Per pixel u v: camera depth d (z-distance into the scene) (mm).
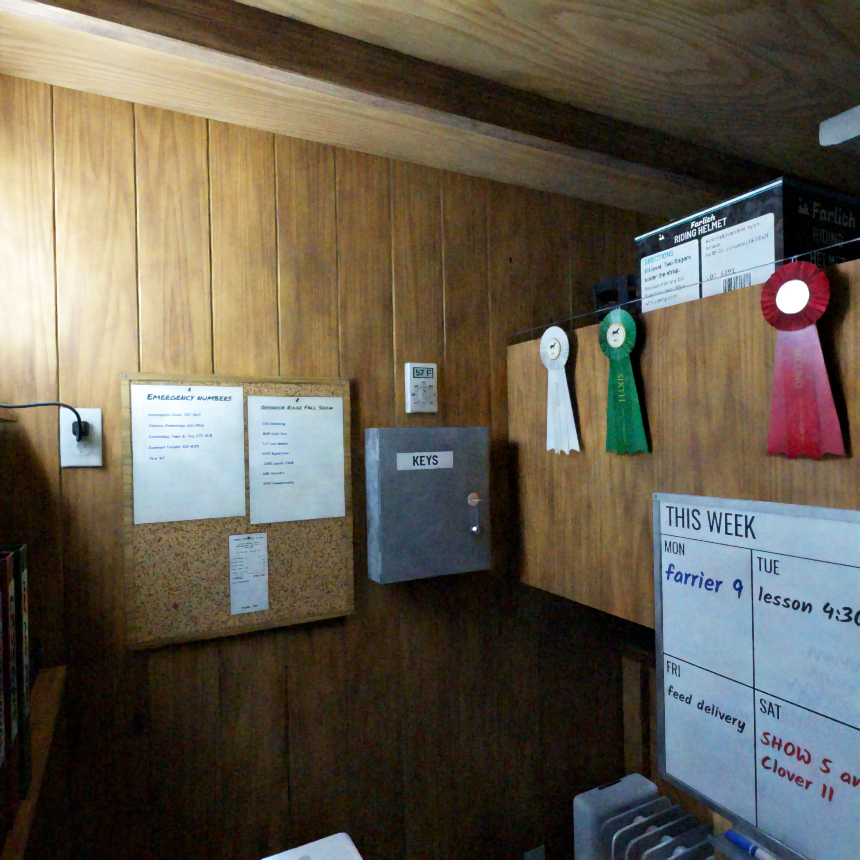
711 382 1054
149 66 1083
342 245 1402
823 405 870
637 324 1203
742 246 1045
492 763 1587
